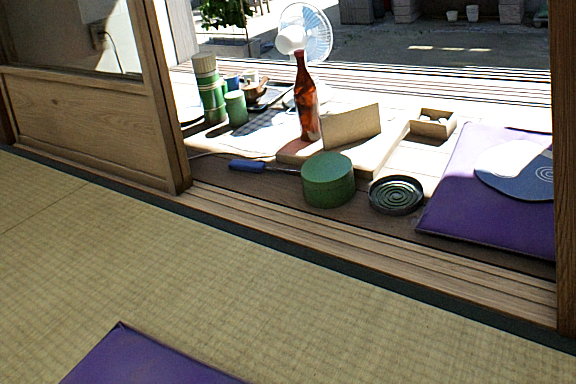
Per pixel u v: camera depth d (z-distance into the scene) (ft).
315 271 2.697
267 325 2.359
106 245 3.186
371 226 3.042
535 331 2.133
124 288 2.751
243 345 2.260
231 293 2.607
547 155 3.324
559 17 1.776
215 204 3.545
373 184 3.449
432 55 11.036
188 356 2.154
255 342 2.268
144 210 3.564
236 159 4.088
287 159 4.015
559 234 1.981
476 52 10.816
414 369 2.028
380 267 2.663
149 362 2.062
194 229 3.246
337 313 2.379
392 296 2.443
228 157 4.282
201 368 2.043
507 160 3.308
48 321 2.567
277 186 3.680
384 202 3.267
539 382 1.901
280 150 4.116
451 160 3.523
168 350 2.166
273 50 13.482
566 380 1.894
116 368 2.041
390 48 12.115
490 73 5.612
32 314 2.633
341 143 4.056
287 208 3.363
